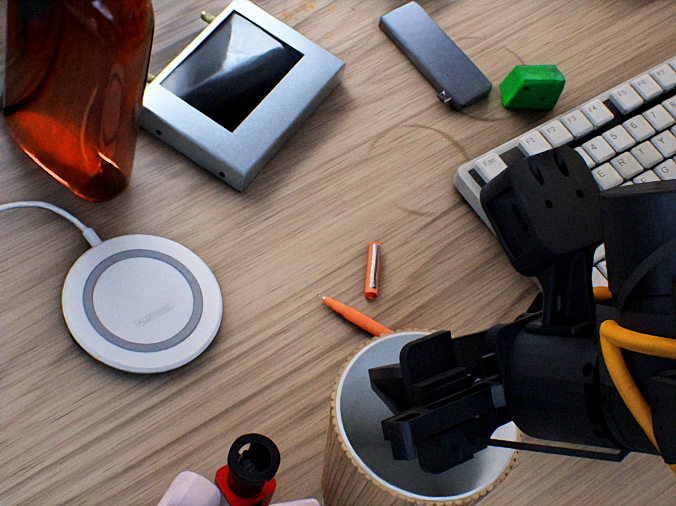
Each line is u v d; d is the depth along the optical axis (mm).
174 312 965
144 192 1019
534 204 699
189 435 933
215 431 938
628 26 1188
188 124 1029
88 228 986
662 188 654
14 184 1002
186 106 1037
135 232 1001
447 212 1060
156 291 971
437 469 734
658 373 637
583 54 1163
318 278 1011
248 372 964
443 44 1127
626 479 978
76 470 907
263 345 976
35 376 934
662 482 982
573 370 695
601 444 702
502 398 728
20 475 899
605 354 662
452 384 729
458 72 1116
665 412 626
